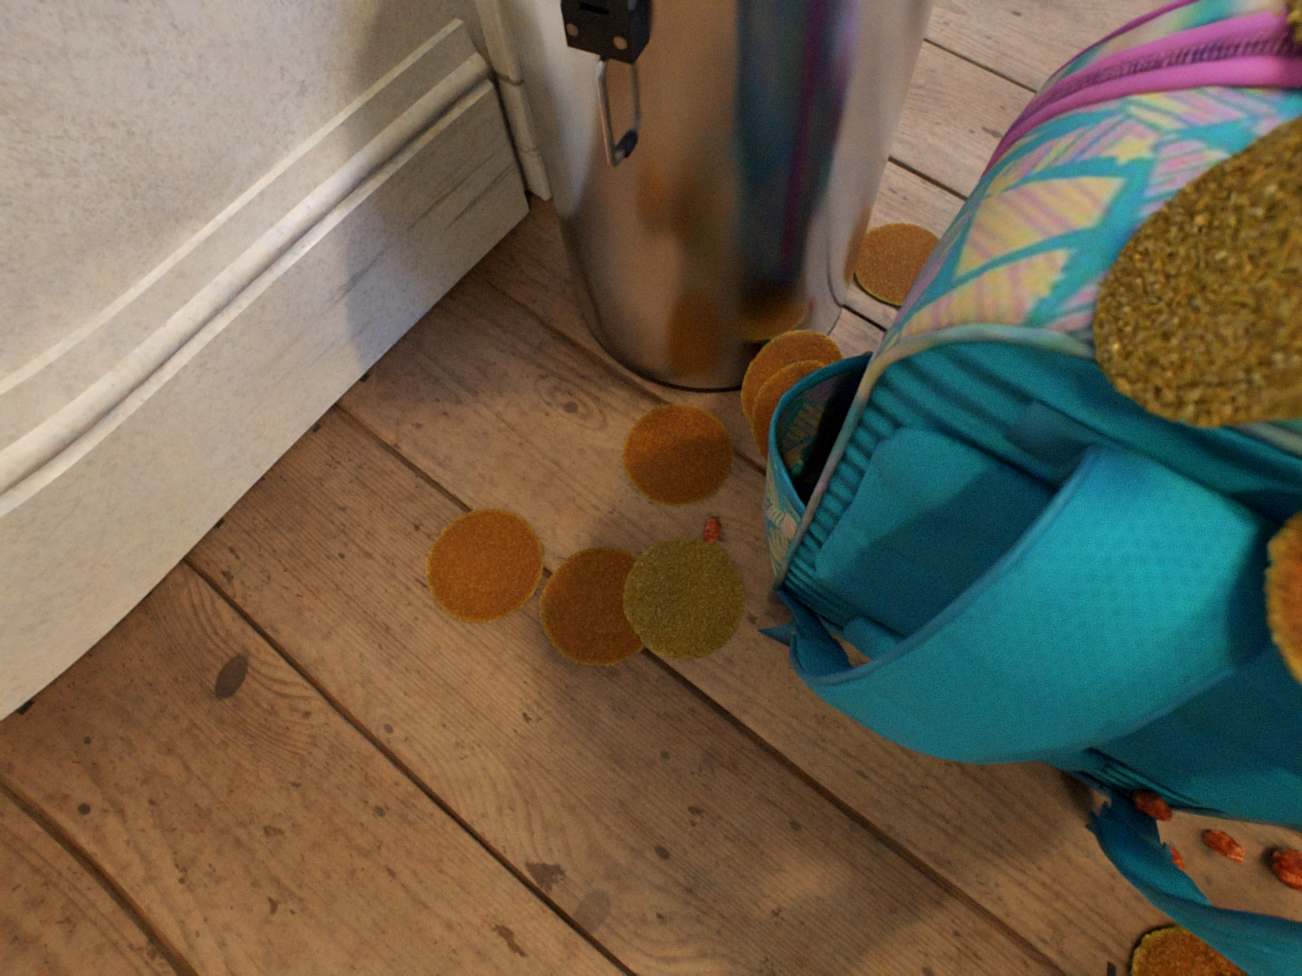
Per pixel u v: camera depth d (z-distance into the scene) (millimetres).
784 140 396
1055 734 206
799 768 543
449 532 607
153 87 418
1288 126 189
